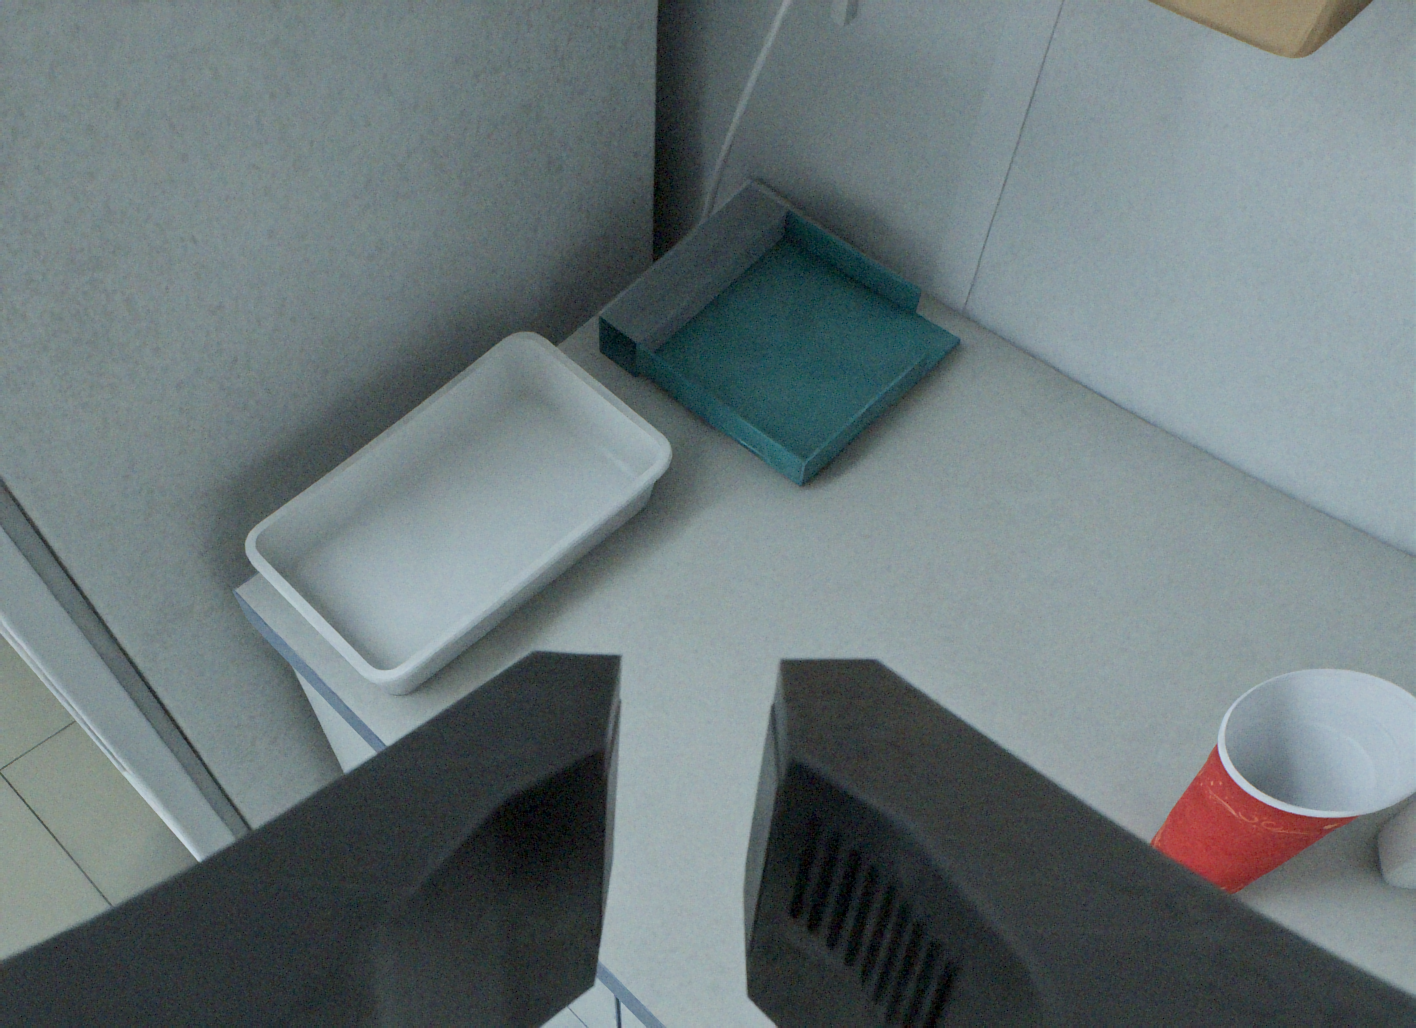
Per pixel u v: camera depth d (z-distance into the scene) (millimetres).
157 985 57
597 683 93
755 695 679
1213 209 634
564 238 826
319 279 719
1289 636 650
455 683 708
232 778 971
